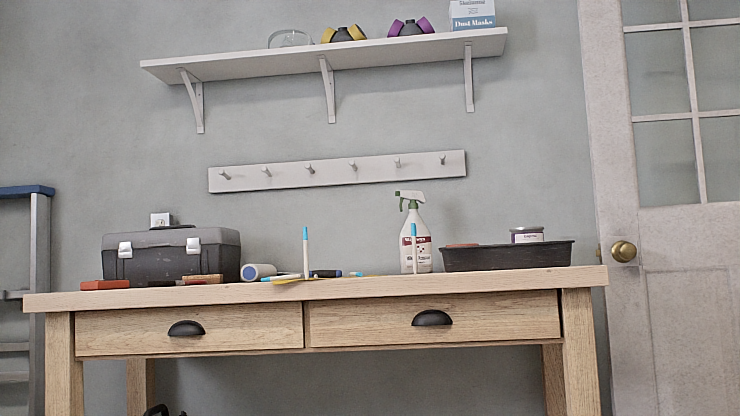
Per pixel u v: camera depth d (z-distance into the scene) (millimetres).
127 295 1726
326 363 2257
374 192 2294
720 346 1904
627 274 1944
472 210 2246
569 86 2247
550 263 1657
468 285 1621
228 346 1737
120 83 2451
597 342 2155
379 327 1693
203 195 2369
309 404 2251
